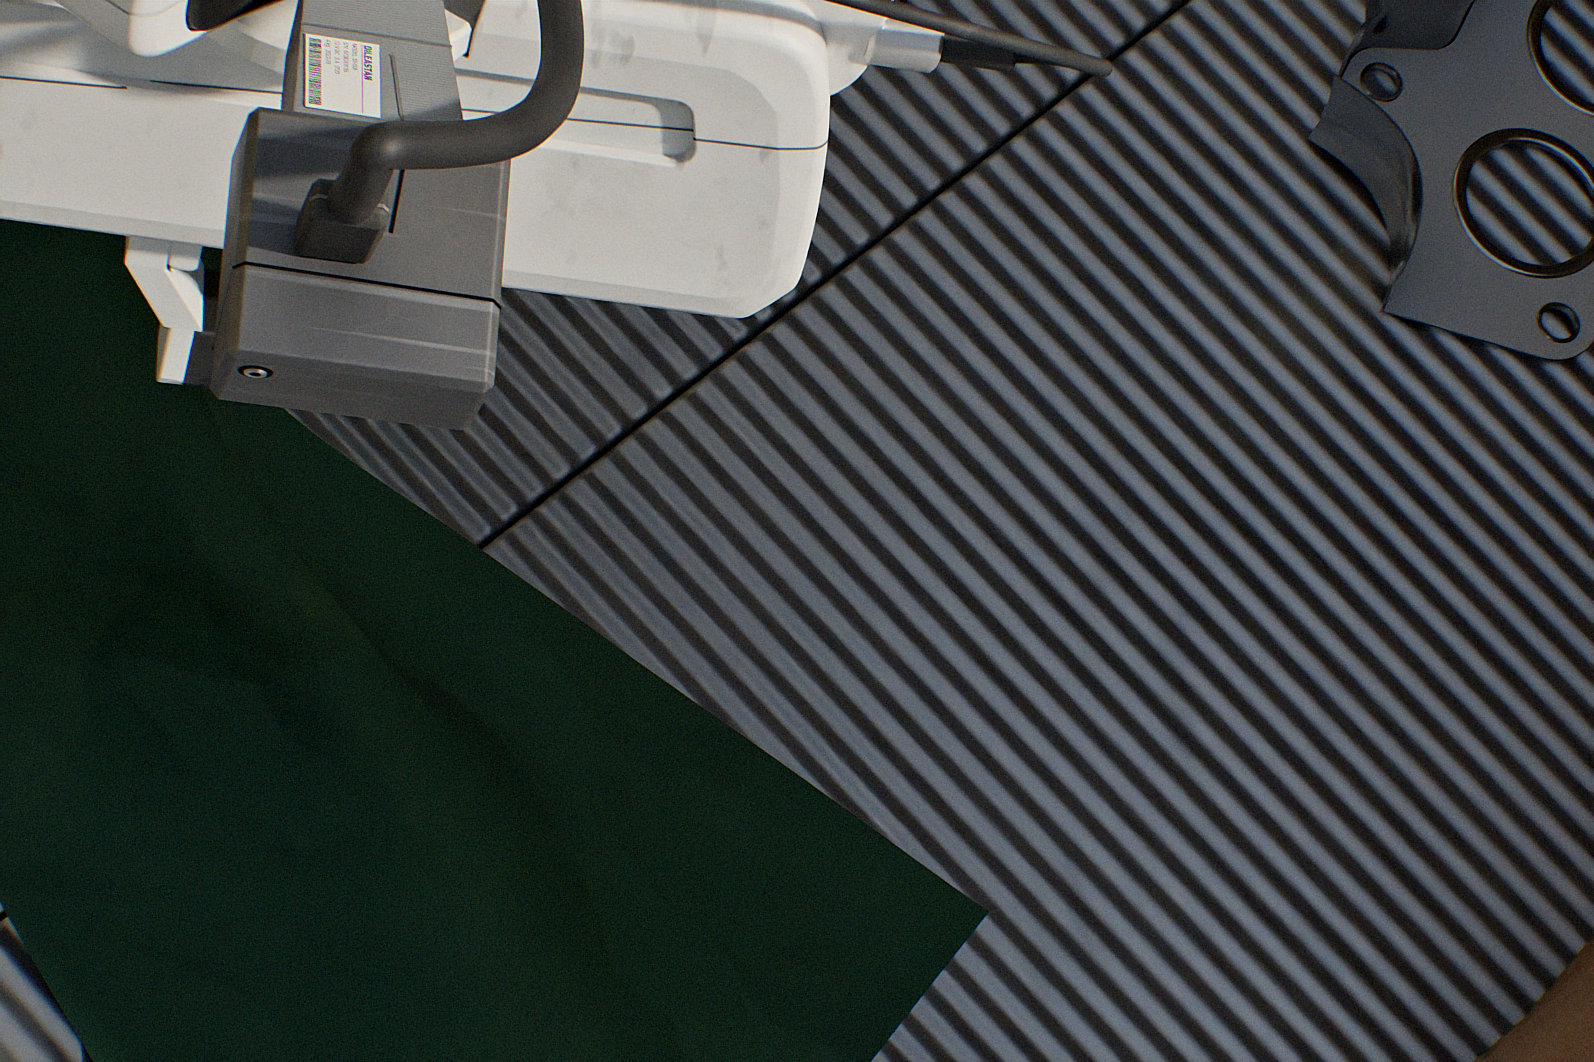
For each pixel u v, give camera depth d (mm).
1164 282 1118
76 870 982
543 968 990
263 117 725
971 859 1044
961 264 1107
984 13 1137
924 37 859
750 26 838
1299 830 1066
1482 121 1155
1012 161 1122
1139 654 1075
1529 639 1101
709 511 1064
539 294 1076
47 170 850
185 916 989
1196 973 1045
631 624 1048
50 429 1029
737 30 838
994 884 1042
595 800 935
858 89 1120
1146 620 1079
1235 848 1060
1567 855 1080
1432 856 1071
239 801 997
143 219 860
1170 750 1067
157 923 986
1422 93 1154
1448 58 1160
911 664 1060
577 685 910
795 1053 948
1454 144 1150
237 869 995
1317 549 1098
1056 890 1045
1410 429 1117
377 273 723
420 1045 992
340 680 1010
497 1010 995
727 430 1074
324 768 1006
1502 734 1089
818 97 851
